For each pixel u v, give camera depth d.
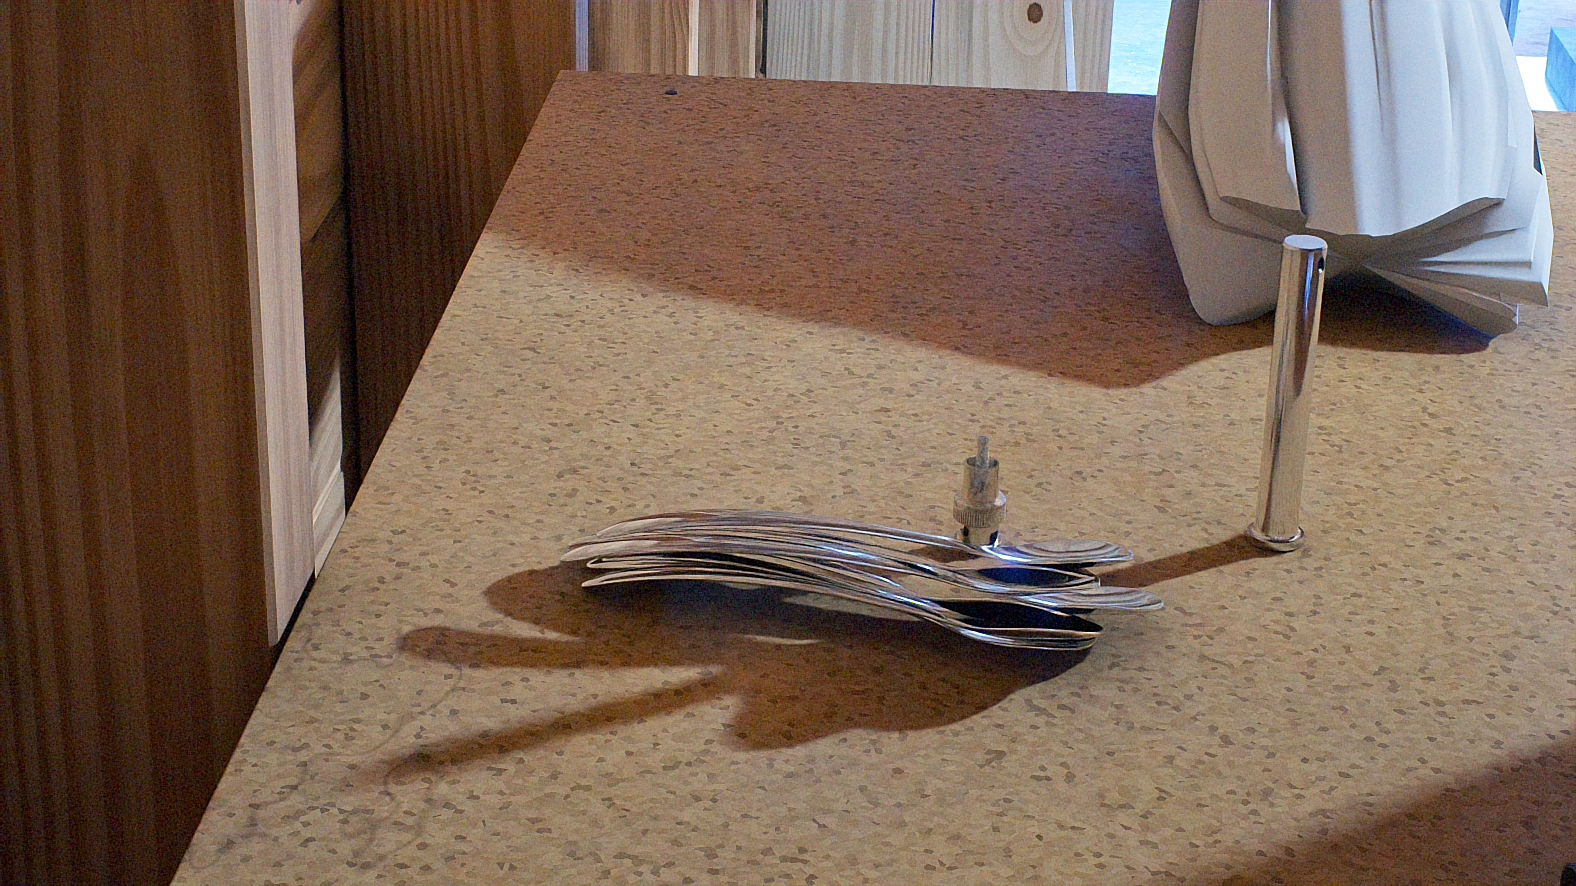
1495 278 0.943
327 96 1.257
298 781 0.662
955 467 0.836
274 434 0.713
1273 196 0.944
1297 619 0.752
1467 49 0.998
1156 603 0.739
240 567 0.718
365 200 1.304
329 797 0.656
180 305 0.690
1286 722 0.700
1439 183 0.944
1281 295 0.764
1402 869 0.640
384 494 0.809
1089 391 0.892
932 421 0.867
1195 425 0.870
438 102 1.283
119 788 0.746
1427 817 0.661
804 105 1.165
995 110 1.166
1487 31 1.014
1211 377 0.906
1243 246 0.957
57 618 0.726
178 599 0.722
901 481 0.826
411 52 1.275
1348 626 0.749
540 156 1.095
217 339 0.693
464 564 0.769
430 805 0.654
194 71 0.667
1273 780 0.674
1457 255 0.949
